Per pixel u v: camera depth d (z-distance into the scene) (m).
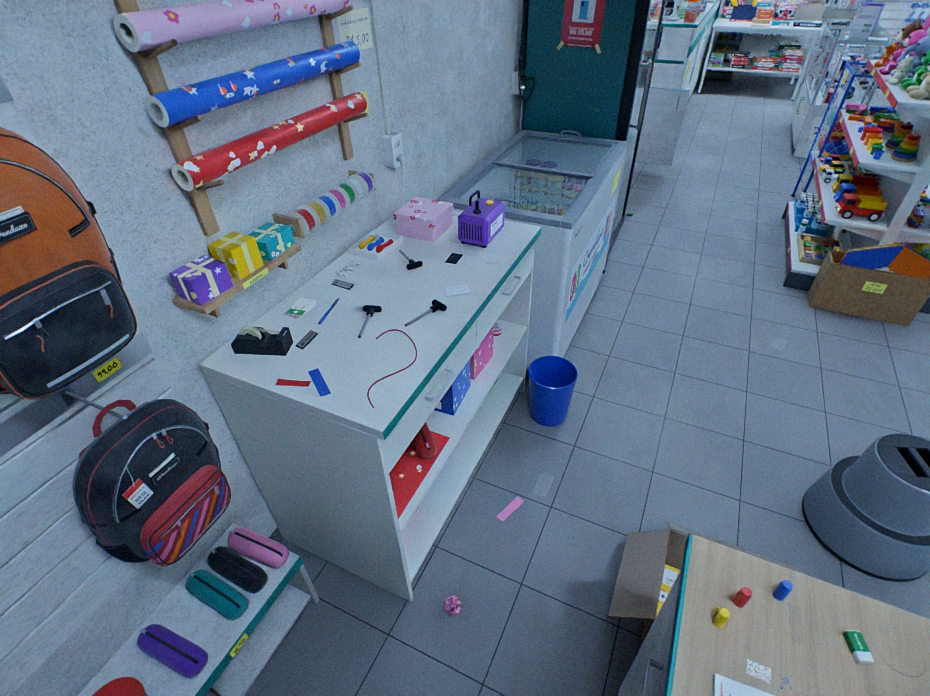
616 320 2.969
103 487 0.976
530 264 2.021
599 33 2.586
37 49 0.884
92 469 0.964
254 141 1.266
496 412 2.274
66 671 1.250
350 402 1.235
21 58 0.868
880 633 0.809
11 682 1.109
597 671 1.567
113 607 1.327
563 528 1.944
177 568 1.496
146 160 1.106
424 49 1.970
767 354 2.705
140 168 1.098
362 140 1.767
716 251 3.573
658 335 2.851
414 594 1.762
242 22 1.145
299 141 1.500
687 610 0.842
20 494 1.026
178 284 1.213
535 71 2.824
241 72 1.198
